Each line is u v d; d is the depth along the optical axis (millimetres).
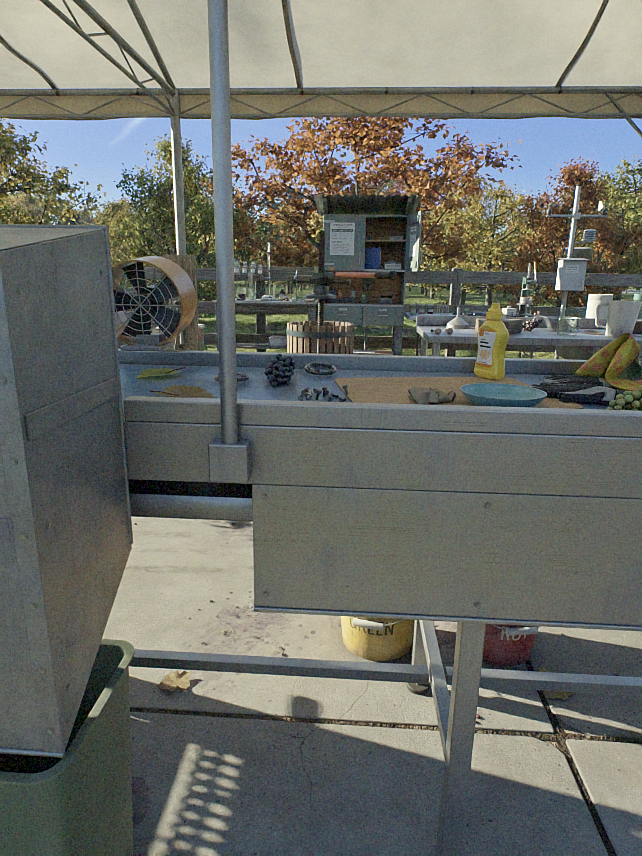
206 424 875
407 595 930
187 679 1629
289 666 1306
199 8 2789
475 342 2771
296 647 1790
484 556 902
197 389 1076
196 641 1811
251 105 3407
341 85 3360
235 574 2218
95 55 3155
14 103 3490
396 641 1714
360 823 1219
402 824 1218
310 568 929
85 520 769
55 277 672
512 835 1198
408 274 6513
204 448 884
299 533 913
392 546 908
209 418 871
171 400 871
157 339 1462
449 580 918
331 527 906
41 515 658
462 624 944
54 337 674
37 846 759
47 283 655
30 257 619
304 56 3046
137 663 1331
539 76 3216
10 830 753
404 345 6731
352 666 1306
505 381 1232
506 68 3147
